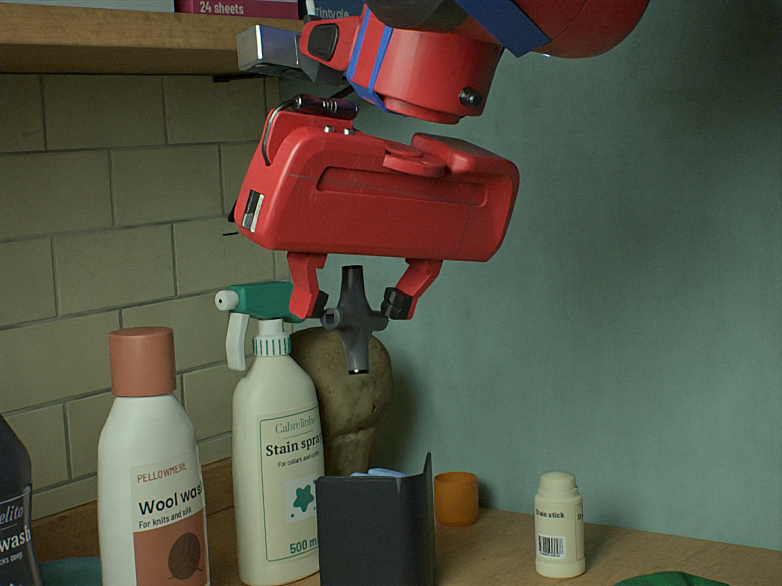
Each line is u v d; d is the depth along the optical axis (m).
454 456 1.391
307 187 0.793
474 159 0.858
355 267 0.880
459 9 0.677
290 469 1.154
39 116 1.203
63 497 1.239
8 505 0.908
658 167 1.223
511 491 1.356
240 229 0.808
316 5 1.171
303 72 0.919
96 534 1.262
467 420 1.376
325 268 1.460
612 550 1.215
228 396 1.414
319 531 1.109
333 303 1.459
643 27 1.215
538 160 1.293
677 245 1.221
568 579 1.144
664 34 1.204
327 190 0.807
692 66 1.193
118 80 1.278
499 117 1.312
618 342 1.267
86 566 1.179
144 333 1.001
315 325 1.477
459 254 0.897
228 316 1.410
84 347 1.254
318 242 0.814
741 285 1.191
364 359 0.876
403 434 1.426
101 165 1.264
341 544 1.107
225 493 1.403
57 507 1.234
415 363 1.406
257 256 1.444
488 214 0.900
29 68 1.126
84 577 1.173
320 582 1.114
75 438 1.248
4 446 0.909
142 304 1.311
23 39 0.860
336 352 1.236
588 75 1.252
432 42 0.791
